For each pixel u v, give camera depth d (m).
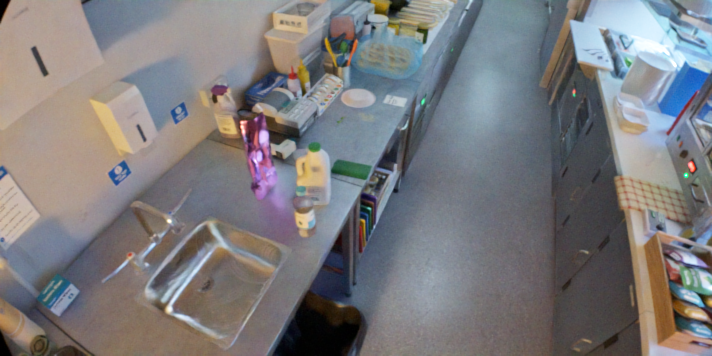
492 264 2.150
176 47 1.232
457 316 1.903
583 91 2.459
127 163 1.171
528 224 2.390
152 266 1.052
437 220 2.380
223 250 1.269
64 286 0.906
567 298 1.688
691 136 1.412
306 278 1.058
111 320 0.916
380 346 1.771
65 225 0.995
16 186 0.810
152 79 1.175
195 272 1.195
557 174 2.593
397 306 1.931
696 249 1.103
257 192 1.247
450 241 2.261
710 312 0.888
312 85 1.859
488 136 3.084
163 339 0.896
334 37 1.940
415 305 1.940
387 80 1.933
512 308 1.945
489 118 3.286
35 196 0.877
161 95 1.235
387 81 1.925
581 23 2.742
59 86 0.757
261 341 0.916
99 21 0.921
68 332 0.873
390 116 1.688
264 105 1.484
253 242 1.181
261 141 1.131
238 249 1.252
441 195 2.548
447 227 2.341
